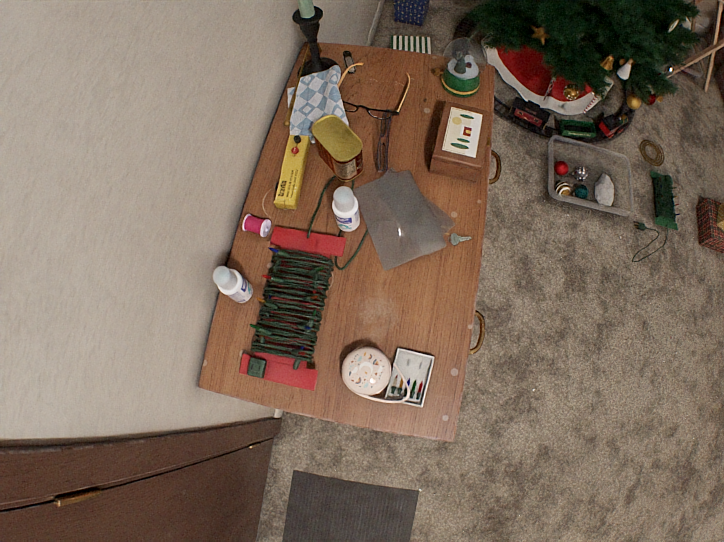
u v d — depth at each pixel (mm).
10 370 276
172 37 435
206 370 704
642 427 1299
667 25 1119
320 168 805
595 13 1181
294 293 697
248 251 762
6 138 238
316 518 1259
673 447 1264
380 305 729
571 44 1274
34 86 252
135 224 465
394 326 718
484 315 1440
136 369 507
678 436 1275
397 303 729
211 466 807
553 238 1510
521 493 1263
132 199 448
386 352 707
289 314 702
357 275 744
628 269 1468
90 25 292
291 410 684
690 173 1585
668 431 1284
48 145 292
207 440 746
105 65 336
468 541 1223
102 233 403
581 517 1220
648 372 1355
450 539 1228
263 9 662
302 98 846
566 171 1537
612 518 1207
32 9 214
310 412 682
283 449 1331
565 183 1509
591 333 1407
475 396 1365
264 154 818
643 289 1443
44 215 307
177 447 619
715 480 1201
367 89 857
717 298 1418
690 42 1096
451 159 729
